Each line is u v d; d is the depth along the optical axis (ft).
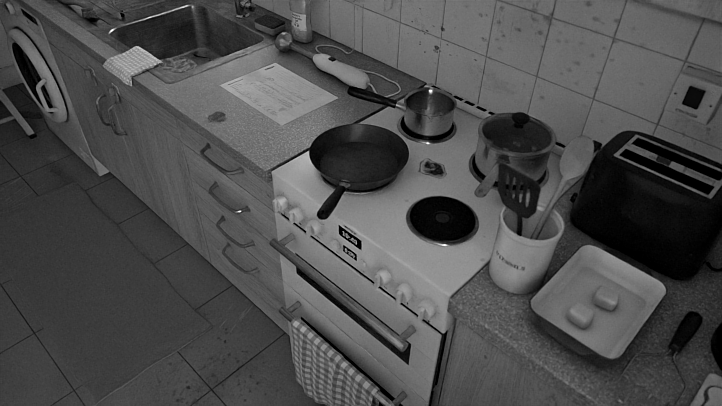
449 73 5.219
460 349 3.850
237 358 6.530
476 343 3.679
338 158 4.492
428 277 3.602
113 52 5.899
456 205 4.098
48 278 7.392
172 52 6.971
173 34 6.880
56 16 6.570
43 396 6.145
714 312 3.402
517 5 4.395
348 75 5.308
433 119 4.631
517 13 4.428
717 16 2.567
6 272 7.490
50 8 6.743
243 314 7.009
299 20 5.961
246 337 6.751
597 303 3.382
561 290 3.497
